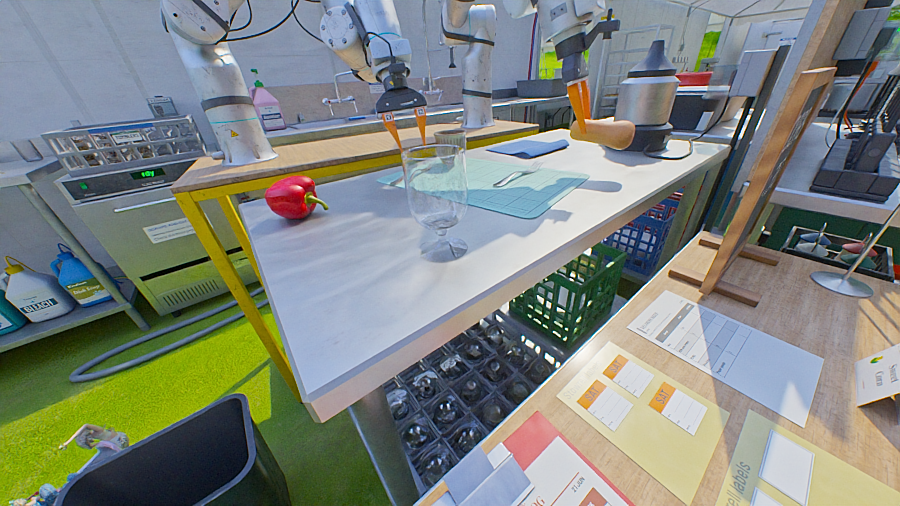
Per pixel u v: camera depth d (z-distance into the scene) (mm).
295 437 1060
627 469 304
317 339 277
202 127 1955
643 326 472
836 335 434
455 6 979
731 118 1241
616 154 825
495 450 320
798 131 501
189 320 1613
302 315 308
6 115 1460
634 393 375
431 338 292
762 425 332
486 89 1175
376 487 914
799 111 351
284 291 347
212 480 836
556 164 768
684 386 379
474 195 591
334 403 242
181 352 1448
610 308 1203
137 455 701
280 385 1254
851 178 574
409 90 735
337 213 555
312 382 237
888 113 598
